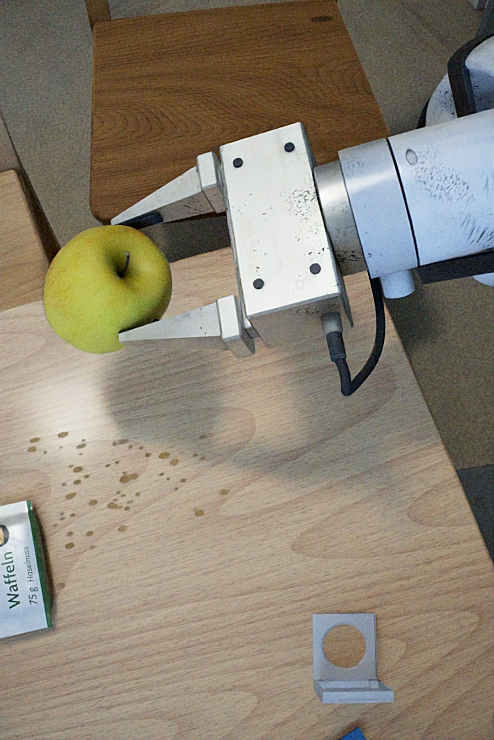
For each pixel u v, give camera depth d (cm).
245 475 50.9
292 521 49.7
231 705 45.0
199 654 46.3
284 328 39.8
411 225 38.5
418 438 52.0
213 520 49.7
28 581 46.2
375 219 37.2
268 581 48.1
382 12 169.8
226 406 52.9
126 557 48.7
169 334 40.8
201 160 43.6
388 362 54.3
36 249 90.2
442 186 36.2
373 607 47.5
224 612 47.3
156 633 46.8
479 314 138.3
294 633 46.8
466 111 40.5
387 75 161.7
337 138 97.2
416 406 53.0
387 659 46.2
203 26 105.3
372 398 53.2
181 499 50.3
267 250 39.0
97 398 53.1
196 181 43.6
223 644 46.5
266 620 47.1
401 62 163.4
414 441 51.9
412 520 49.7
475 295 139.9
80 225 145.4
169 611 47.3
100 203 92.8
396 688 45.5
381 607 47.5
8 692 45.1
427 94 159.6
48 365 54.0
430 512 50.0
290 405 53.0
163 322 41.2
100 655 46.2
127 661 46.0
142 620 47.1
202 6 170.0
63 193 148.4
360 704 45.1
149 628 46.9
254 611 47.4
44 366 54.0
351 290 56.6
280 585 48.0
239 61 102.5
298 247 38.5
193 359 54.3
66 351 54.5
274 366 54.1
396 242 37.7
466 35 167.3
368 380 53.7
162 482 50.7
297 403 53.0
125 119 98.2
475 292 140.1
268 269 38.6
